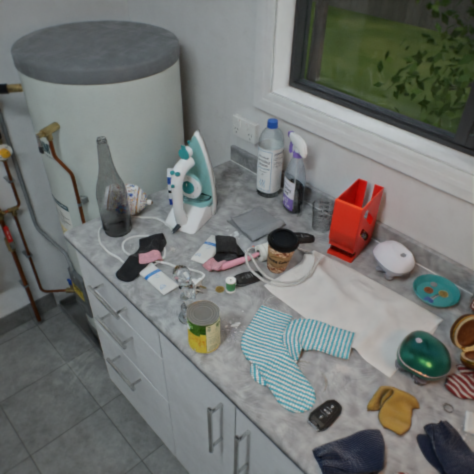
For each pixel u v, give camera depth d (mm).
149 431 1872
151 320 1170
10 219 1986
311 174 1534
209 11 1560
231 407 1081
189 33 1683
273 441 935
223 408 1122
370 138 1290
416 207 1290
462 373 1050
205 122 1841
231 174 1705
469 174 1131
